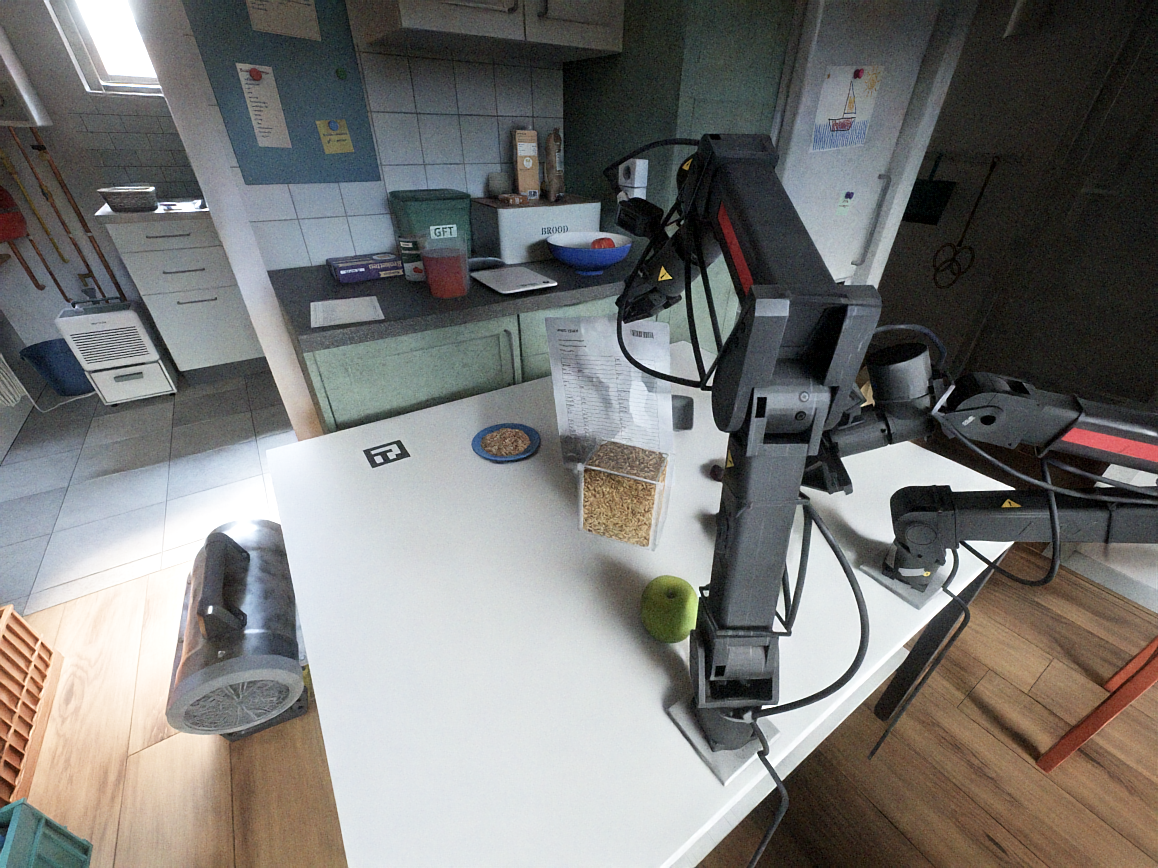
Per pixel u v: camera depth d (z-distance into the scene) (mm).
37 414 2474
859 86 1495
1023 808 1099
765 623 444
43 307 2657
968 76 2521
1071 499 569
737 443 398
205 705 1068
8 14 2189
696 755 506
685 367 1331
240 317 2680
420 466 925
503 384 1360
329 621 635
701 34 1209
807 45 1335
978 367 2833
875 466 948
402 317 1092
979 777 1149
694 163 477
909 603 670
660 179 1387
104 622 1465
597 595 676
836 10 1314
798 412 359
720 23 1224
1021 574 1676
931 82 1622
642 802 470
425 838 445
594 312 1423
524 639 616
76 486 1999
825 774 1146
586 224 1605
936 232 2825
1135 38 2060
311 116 1298
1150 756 1198
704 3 1177
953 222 2746
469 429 1041
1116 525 543
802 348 358
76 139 2451
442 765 495
